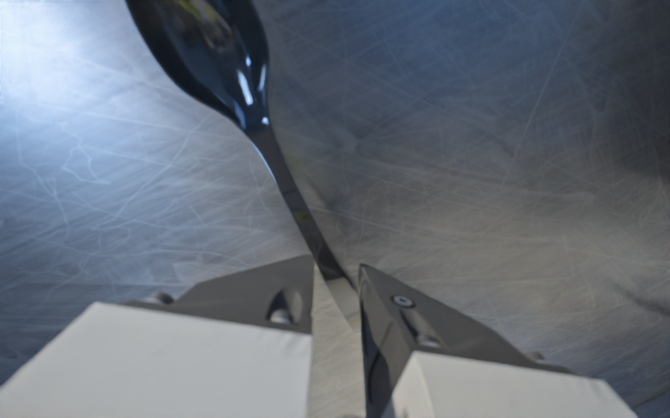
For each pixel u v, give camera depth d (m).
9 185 0.090
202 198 0.104
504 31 0.106
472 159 0.123
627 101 0.129
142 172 0.097
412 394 0.051
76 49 0.081
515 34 0.107
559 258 0.158
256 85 0.090
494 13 0.103
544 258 0.156
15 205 0.092
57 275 0.103
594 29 0.113
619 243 0.165
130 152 0.094
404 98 0.107
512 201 0.136
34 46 0.079
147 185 0.099
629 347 0.211
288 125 0.101
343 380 0.157
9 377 0.113
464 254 0.142
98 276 0.106
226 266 0.116
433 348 0.059
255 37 0.082
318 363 0.148
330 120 0.104
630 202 0.154
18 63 0.080
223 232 0.111
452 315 0.079
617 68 0.122
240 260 0.117
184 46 0.081
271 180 0.107
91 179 0.094
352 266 0.130
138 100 0.089
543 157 0.131
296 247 0.120
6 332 0.107
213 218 0.108
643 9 0.115
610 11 0.112
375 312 0.084
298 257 0.110
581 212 0.149
